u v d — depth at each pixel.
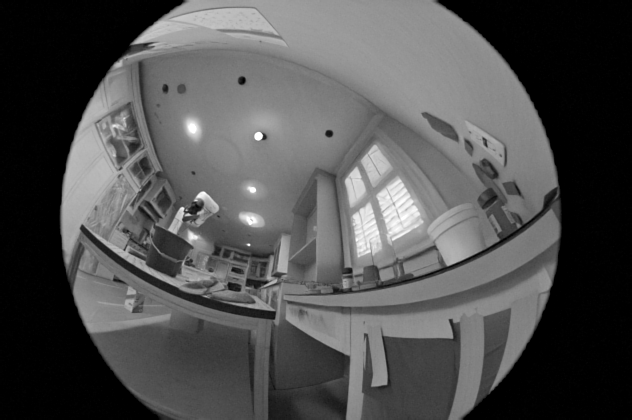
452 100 0.103
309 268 1.992
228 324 0.273
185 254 0.578
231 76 0.768
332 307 0.371
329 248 1.263
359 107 1.121
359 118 1.234
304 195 2.268
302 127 1.390
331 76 0.723
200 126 1.194
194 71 0.562
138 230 1.489
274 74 0.837
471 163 0.222
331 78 0.821
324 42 0.181
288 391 0.407
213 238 4.534
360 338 0.225
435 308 0.121
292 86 0.966
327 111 1.206
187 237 4.067
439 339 0.088
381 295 0.211
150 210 1.617
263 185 2.226
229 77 0.772
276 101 1.103
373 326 0.212
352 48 0.162
